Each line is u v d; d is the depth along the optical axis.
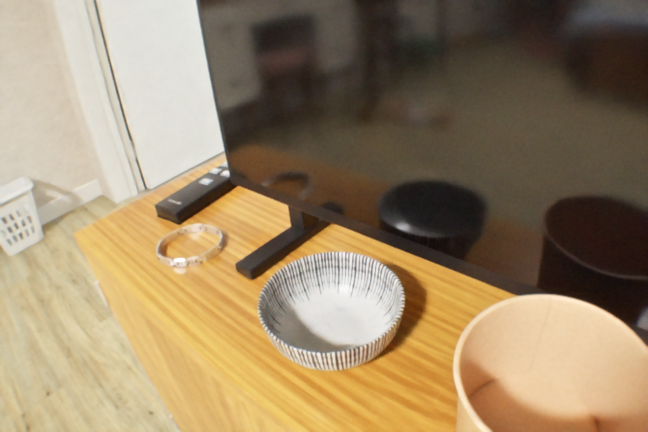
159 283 0.399
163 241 0.450
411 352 0.304
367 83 0.288
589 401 0.232
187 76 1.824
